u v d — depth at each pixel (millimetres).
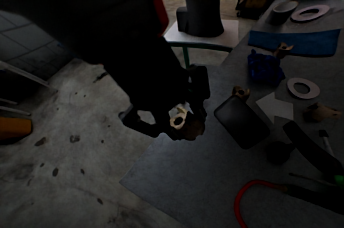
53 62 2061
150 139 1347
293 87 407
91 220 1047
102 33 86
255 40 531
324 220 263
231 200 297
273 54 487
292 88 405
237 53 514
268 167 319
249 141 291
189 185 333
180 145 384
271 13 568
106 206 1085
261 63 427
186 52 1199
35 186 1259
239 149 356
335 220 263
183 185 335
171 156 374
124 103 1570
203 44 691
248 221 270
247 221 271
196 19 624
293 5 565
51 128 1588
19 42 1742
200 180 335
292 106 382
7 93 1890
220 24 666
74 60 2252
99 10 76
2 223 1163
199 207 301
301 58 467
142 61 124
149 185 344
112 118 1506
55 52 2010
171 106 201
